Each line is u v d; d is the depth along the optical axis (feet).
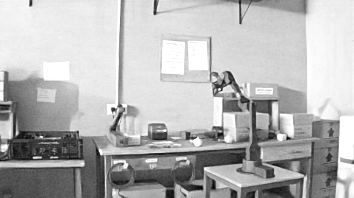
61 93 8.712
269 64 11.119
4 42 8.171
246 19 10.826
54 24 8.663
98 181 8.754
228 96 9.937
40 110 8.500
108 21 9.202
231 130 8.449
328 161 9.307
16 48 8.289
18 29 8.309
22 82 8.339
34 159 6.380
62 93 8.722
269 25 11.161
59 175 8.633
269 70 11.114
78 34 8.898
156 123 8.743
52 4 8.643
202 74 10.169
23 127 8.324
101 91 9.105
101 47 9.123
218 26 10.440
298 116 8.526
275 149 8.125
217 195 7.946
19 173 8.243
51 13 8.634
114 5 9.268
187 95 10.017
